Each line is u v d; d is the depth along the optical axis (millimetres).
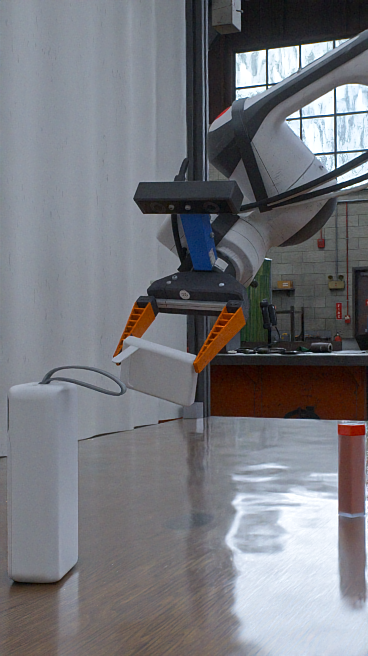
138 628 579
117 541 827
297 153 1050
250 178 1046
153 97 1946
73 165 1632
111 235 1775
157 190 1010
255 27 16525
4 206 1428
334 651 533
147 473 1236
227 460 1360
